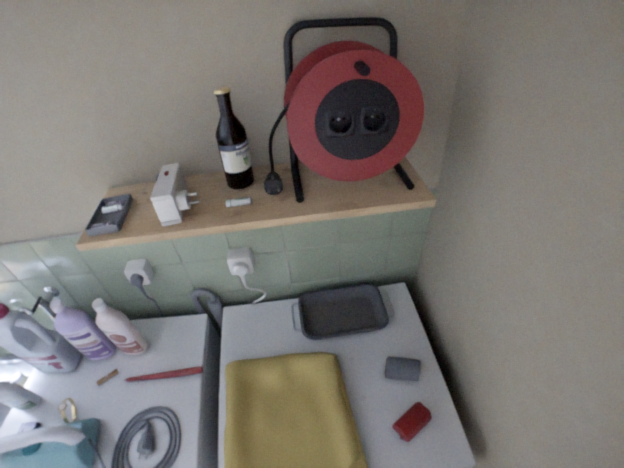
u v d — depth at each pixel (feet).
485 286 2.146
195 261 2.939
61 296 3.017
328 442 2.162
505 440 1.908
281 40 1.843
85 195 2.314
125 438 2.197
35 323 2.272
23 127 1.865
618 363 1.099
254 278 3.188
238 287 3.247
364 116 1.716
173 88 1.928
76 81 1.757
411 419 2.156
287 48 1.776
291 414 2.343
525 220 1.658
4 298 2.923
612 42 0.978
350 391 2.529
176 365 2.741
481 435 2.237
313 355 2.600
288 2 1.699
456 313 2.626
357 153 1.860
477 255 2.224
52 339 2.422
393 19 1.830
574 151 1.241
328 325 3.038
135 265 2.753
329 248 3.052
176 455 2.110
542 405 1.552
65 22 1.529
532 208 1.587
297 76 1.829
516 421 1.793
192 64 1.850
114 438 2.191
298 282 3.316
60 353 2.482
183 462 2.084
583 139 1.182
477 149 2.049
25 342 2.276
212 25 1.720
